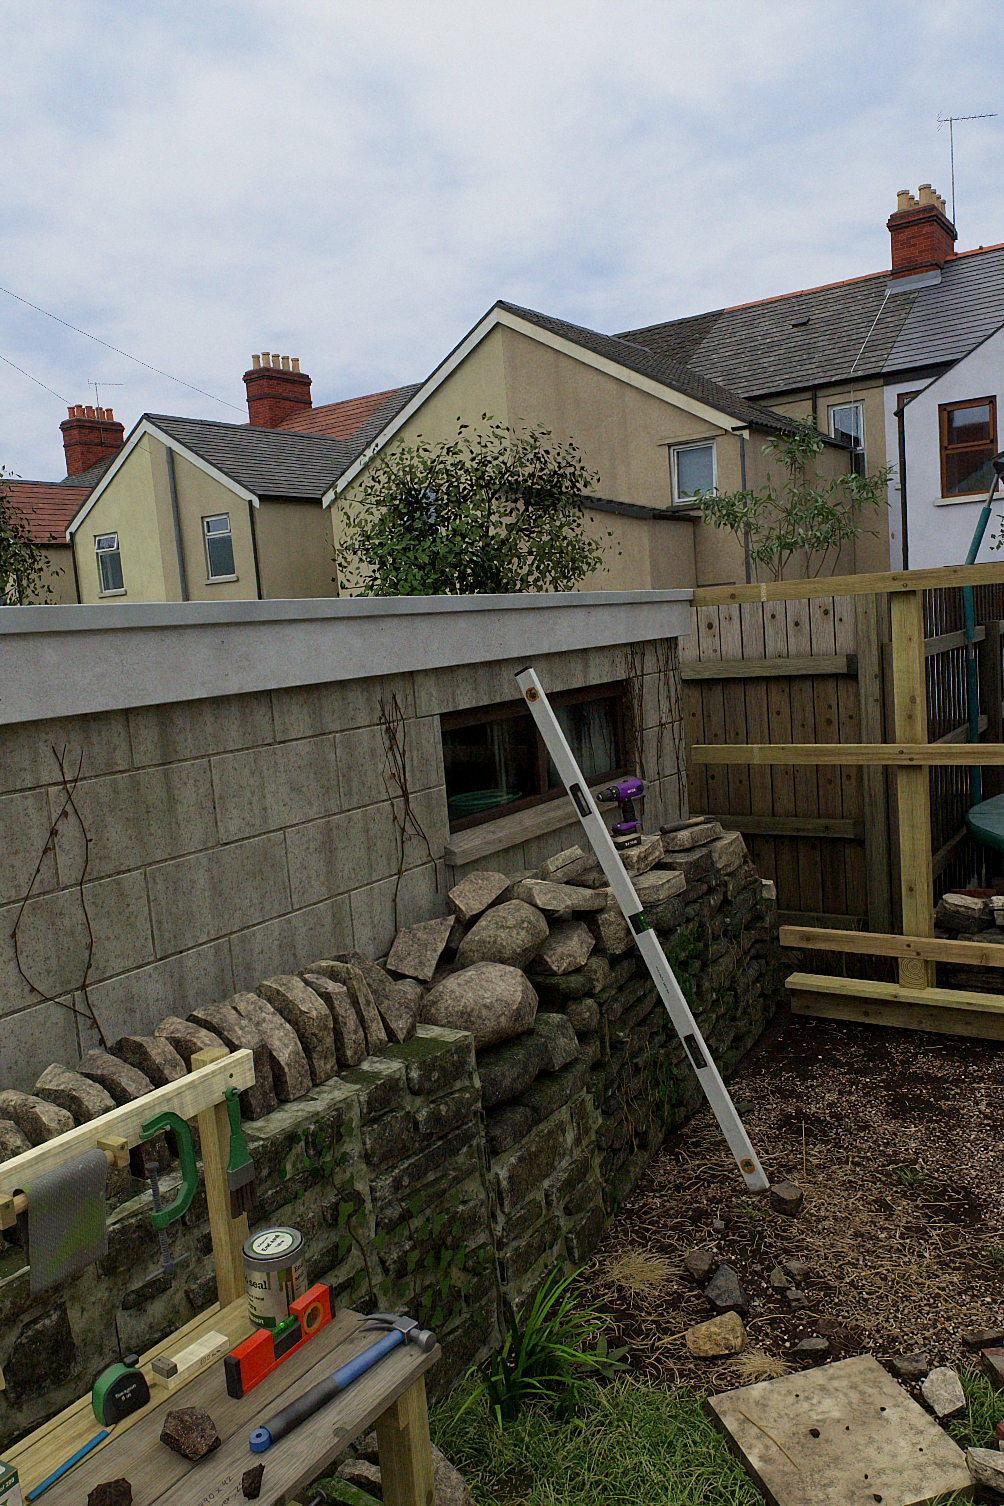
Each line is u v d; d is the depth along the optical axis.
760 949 4.816
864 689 5.281
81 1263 1.648
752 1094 4.219
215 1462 1.597
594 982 3.439
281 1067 2.474
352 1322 1.896
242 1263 1.999
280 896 2.966
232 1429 1.662
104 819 2.518
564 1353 2.558
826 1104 4.090
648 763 4.724
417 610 3.337
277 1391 1.738
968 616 6.271
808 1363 2.719
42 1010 2.390
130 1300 2.038
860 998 4.777
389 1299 2.588
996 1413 2.486
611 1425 2.547
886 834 5.341
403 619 3.313
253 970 2.888
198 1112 1.885
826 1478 2.307
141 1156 2.169
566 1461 2.424
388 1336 1.811
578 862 3.964
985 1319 2.825
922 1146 3.729
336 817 3.144
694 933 4.158
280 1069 2.476
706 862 4.351
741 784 5.753
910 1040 4.615
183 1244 2.150
